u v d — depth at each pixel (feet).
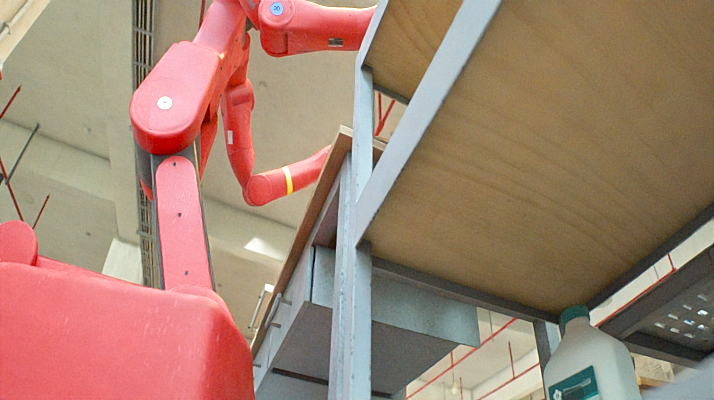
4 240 1.743
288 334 3.289
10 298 1.329
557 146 1.390
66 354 1.256
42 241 23.640
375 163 2.713
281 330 3.550
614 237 1.738
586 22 1.069
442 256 1.867
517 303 2.145
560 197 1.570
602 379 1.502
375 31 2.232
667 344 2.207
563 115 1.297
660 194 1.532
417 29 2.266
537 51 1.146
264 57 14.577
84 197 17.417
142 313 1.413
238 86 4.223
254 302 27.101
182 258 2.249
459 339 3.285
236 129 4.189
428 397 35.375
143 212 15.141
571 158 1.425
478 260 1.882
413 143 1.370
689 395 0.393
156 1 9.411
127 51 11.666
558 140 1.372
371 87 2.349
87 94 15.705
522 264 1.898
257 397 4.585
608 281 1.997
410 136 1.409
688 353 2.281
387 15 2.218
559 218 1.659
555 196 1.567
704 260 1.588
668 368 8.542
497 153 1.428
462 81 1.235
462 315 3.422
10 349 1.209
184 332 1.402
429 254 1.859
